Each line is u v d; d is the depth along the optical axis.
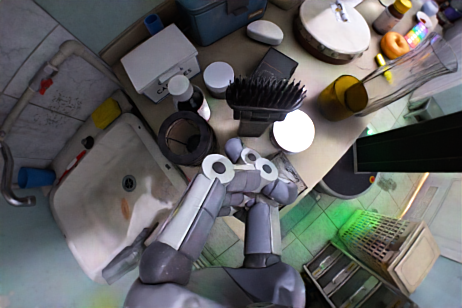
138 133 0.421
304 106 0.331
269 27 0.326
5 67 0.176
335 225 1.094
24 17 0.154
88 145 0.415
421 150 0.473
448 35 1.205
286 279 0.072
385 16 0.303
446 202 0.779
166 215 0.535
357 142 0.886
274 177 0.116
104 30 0.292
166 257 0.057
